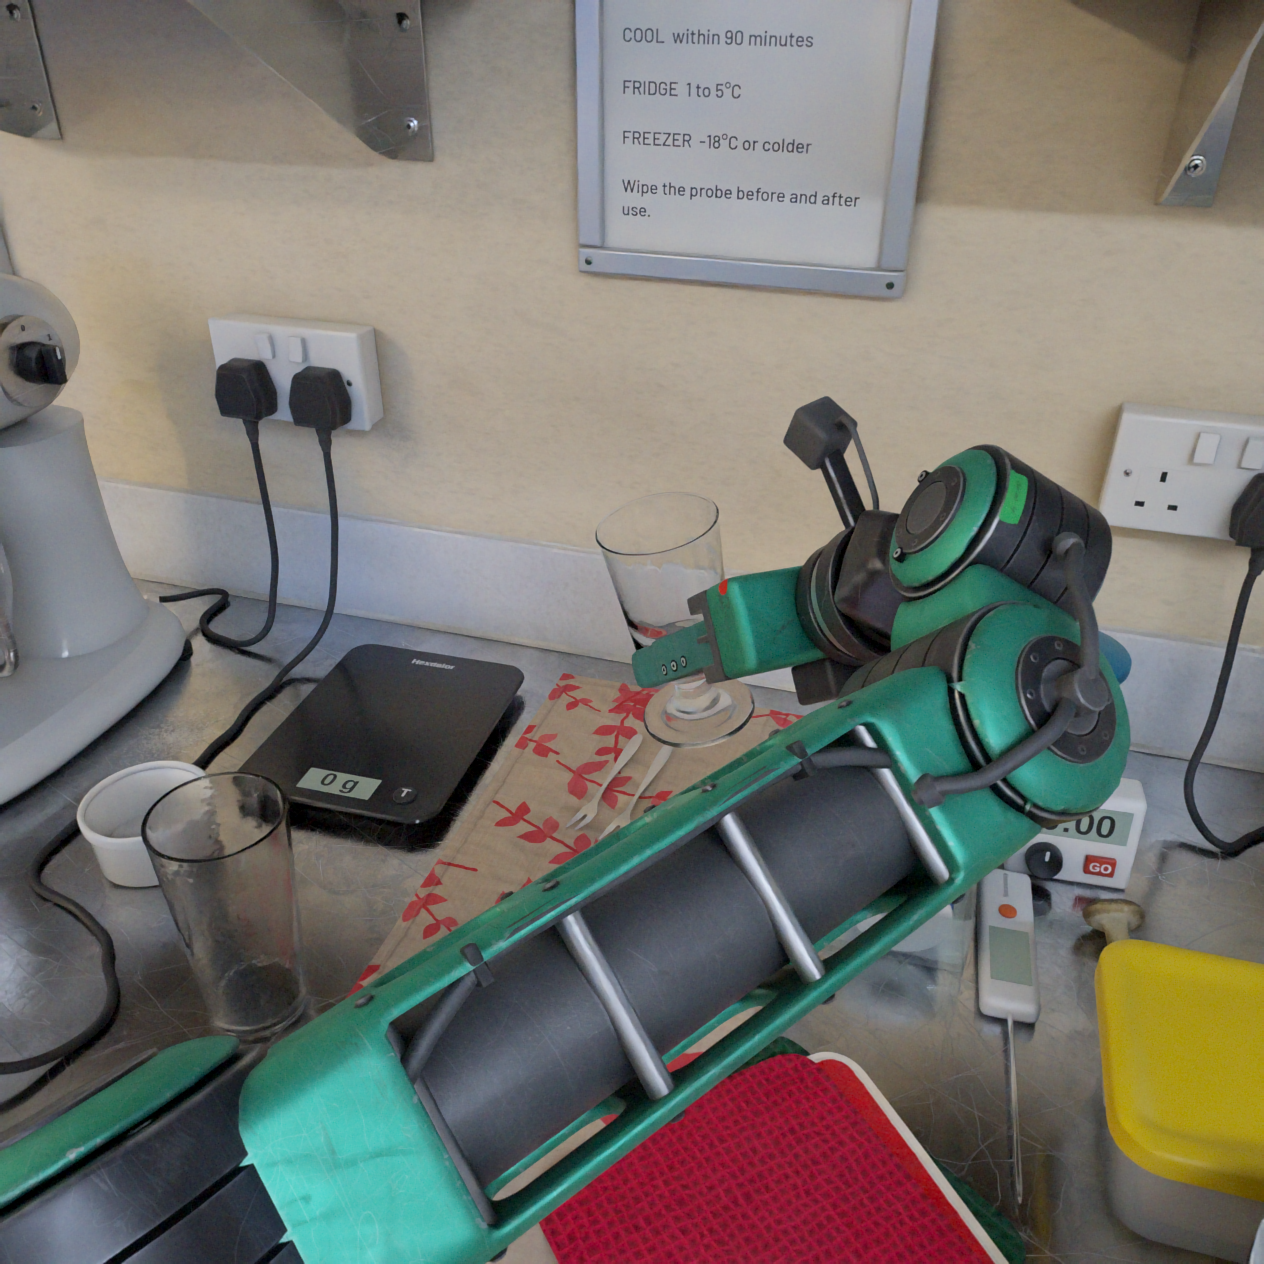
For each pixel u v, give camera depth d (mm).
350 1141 272
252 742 921
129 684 942
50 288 1031
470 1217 277
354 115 807
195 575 1144
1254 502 753
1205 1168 504
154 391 1054
